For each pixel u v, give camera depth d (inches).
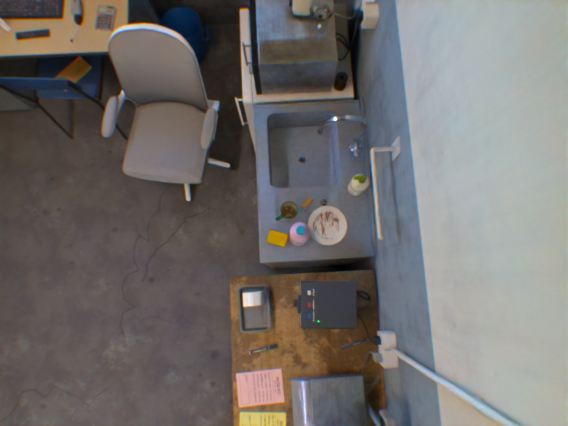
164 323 101.98
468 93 33.34
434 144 41.19
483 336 32.91
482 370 33.38
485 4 29.97
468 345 35.75
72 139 109.83
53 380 99.45
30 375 99.59
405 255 53.03
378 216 52.78
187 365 100.35
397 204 55.50
